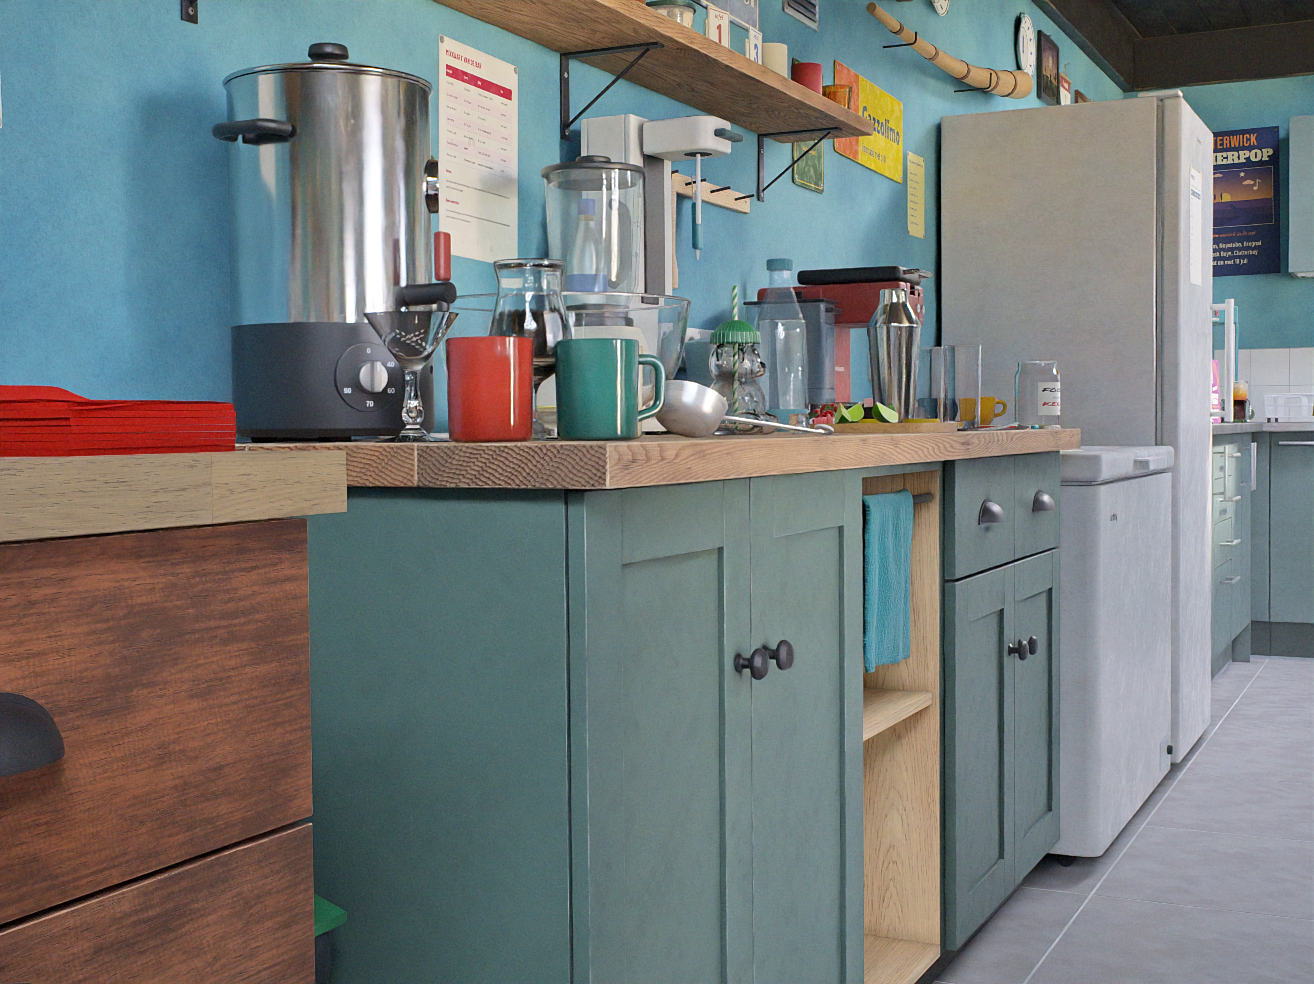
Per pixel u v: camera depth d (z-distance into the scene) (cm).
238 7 187.6
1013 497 285.6
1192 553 433.9
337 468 106.5
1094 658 327.3
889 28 384.7
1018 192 429.4
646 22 237.1
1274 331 669.2
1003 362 432.9
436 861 152.1
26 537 83.3
